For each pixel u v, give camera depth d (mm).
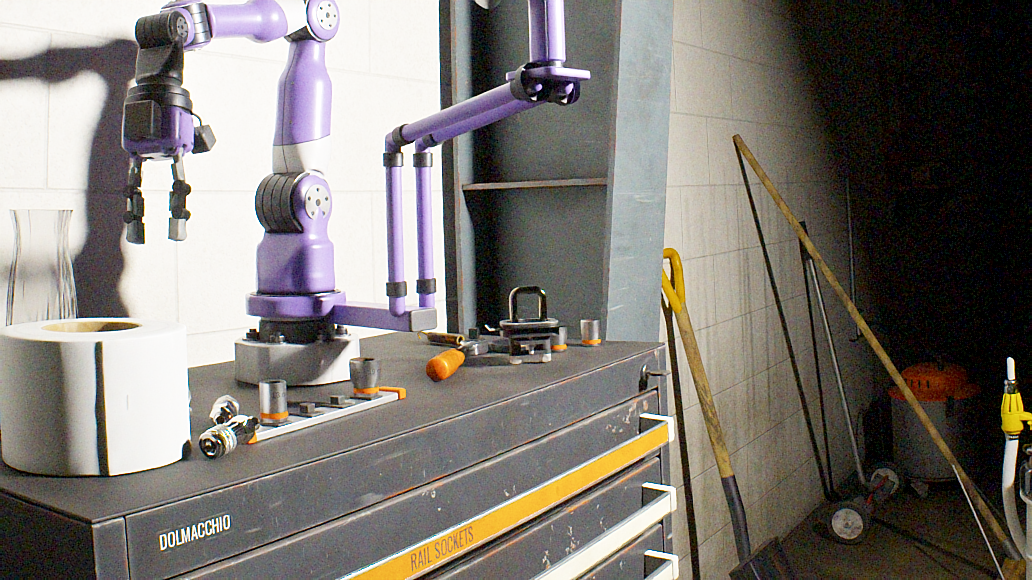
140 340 711
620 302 1664
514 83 926
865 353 4121
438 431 899
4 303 1081
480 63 1912
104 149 1235
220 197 1393
